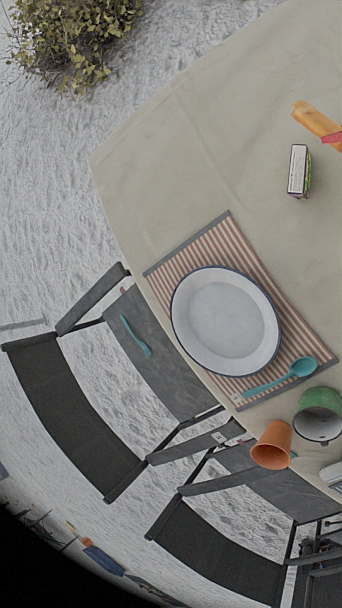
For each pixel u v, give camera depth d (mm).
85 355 951
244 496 733
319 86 578
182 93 580
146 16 1561
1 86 1505
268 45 608
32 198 1210
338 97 571
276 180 527
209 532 250
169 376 625
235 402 396
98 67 1463
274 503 466
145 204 513
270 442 309
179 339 415
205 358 411
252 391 400
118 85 1413
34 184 1237
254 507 703
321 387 408
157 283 464
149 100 578
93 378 909
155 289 460
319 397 372
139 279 468
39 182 1242
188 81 588
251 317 449
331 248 492
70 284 1074
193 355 408
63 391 349
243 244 490
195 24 1512
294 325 449
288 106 566
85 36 1335
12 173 1257
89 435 303
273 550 532
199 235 493
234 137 550
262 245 493
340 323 454
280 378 404
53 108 1392
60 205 1204
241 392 405
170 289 462
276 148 543
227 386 407
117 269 539
